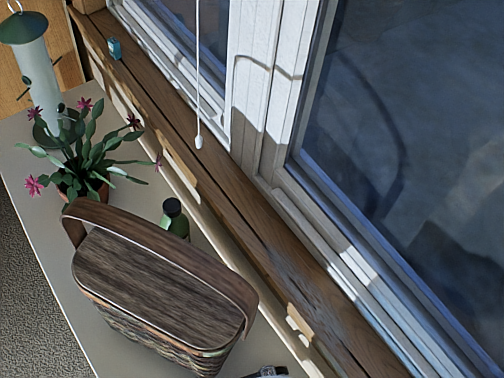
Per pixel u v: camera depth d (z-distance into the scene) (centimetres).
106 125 107.6
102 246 62.8
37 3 103.6
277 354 80.6
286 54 55.4
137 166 101.5
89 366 150.6
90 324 81.0
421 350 59.8
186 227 83.6
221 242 95.1
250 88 65.1
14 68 112.7
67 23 113.1
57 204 94.6
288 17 51.5
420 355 59.9
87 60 128.3
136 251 62.8
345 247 66.4
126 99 108.5
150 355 78.8
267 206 77.9
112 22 103.4
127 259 62.0
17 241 174.7
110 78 113.2
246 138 74.1
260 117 66.7
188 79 86.1
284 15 51.9
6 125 105.7
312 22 50.1
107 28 102.0
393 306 61.8
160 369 77.5
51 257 87.7
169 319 57.8
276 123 65.6
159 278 60.8
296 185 71.5
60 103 96.9
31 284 165.3
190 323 57.7
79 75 128.3
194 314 58.4
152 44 91.8
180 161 82.3
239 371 78.4
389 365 63.9
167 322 57.5
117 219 51.1
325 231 68.2
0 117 120.9
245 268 89.3
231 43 65.6
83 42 122.3
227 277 50.0
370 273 64.1
